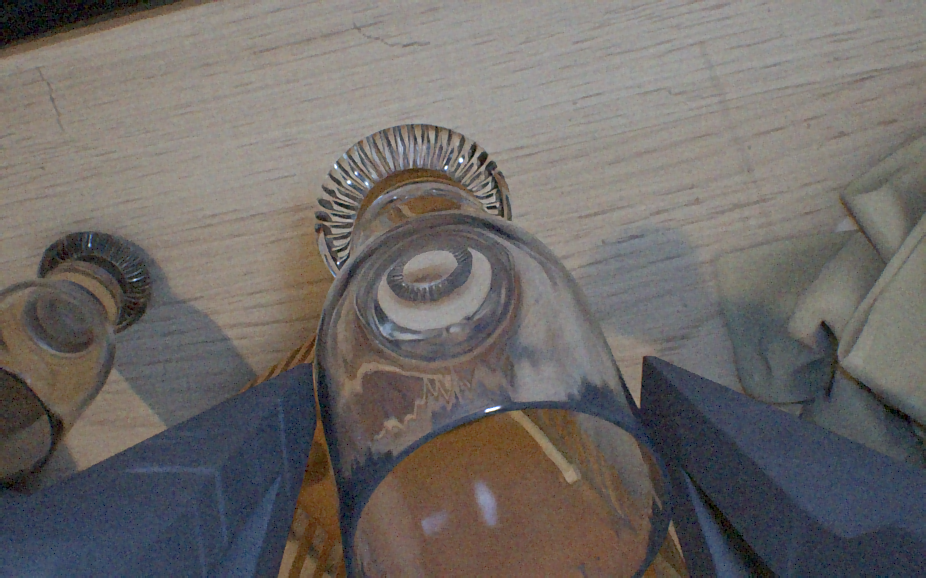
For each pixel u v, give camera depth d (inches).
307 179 12.56
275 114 12.17
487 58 11.74
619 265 12.97
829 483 3.60
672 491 4.90
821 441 4.01
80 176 12.67
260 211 12.80
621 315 13.33
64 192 12.78
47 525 3.38
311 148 12.36
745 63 11.66
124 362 13.99
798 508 3.44
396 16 11.55
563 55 11.69
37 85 12.12
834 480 3.62
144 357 13.94
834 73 11.67
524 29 11.56
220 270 13.24
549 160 12.31
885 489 3.53
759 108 11.90
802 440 4.03
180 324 13.66
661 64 11.70
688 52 11.62
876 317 11.43
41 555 2.66
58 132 12.40
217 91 12.06
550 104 11.97
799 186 12.36
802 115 11.93
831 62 11.61
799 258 12.70
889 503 3.41
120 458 3.98
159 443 4.14
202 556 3.71
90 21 23.44
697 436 4.47
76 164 12.59
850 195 11.69
